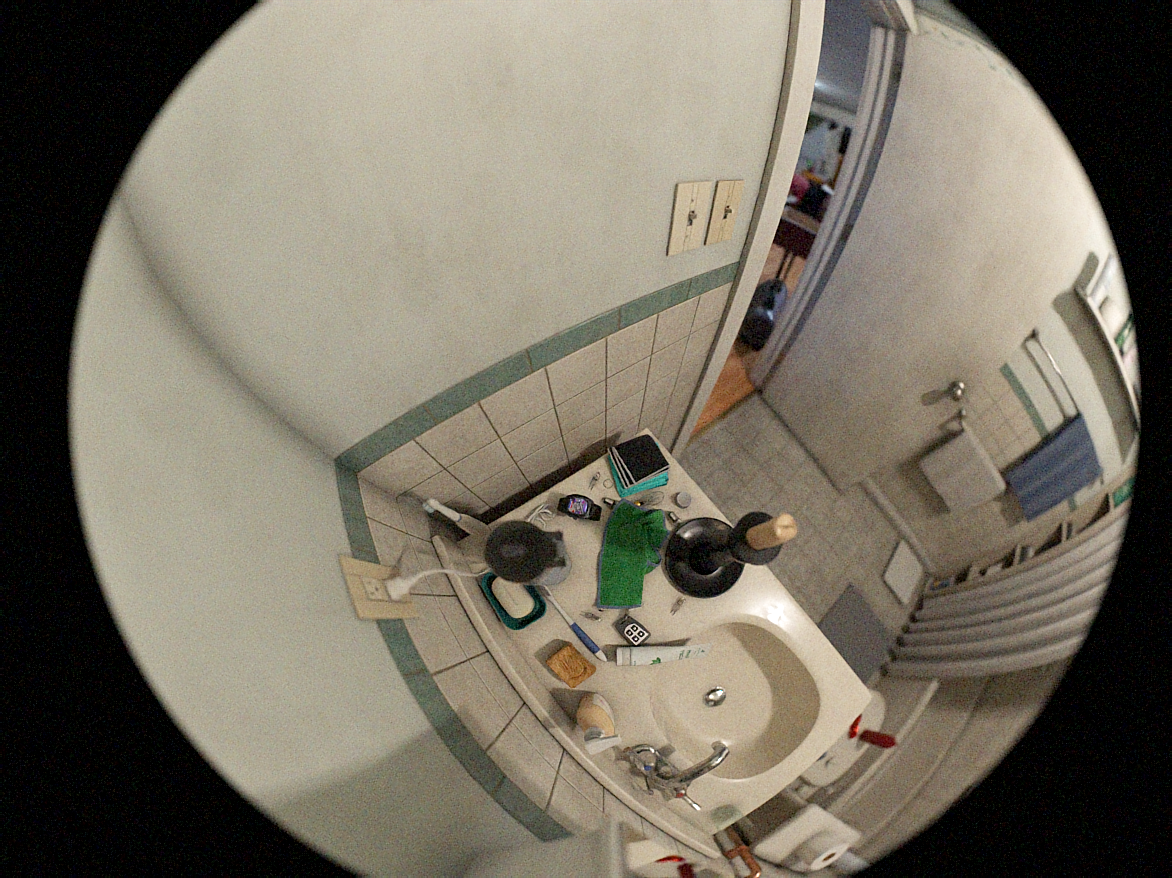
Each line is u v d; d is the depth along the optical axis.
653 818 0.168
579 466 0.794
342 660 0.125
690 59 0.177
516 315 0.346
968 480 0.680
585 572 0.522
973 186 0.262
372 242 0.186
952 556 0.824
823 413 1.324
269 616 0.087
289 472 0.197
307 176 0.108
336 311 0.202
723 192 0.365
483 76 0.130
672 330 0.577
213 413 0.109
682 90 0.211
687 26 0.137
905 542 1.144
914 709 0.356
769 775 0.231
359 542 0.261
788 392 1.502
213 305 0.100
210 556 0.062
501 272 0.292
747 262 0.524
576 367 0.486
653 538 0.539
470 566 0.518
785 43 0.163
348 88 0.077
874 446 1.079
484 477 0.555
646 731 0.338
